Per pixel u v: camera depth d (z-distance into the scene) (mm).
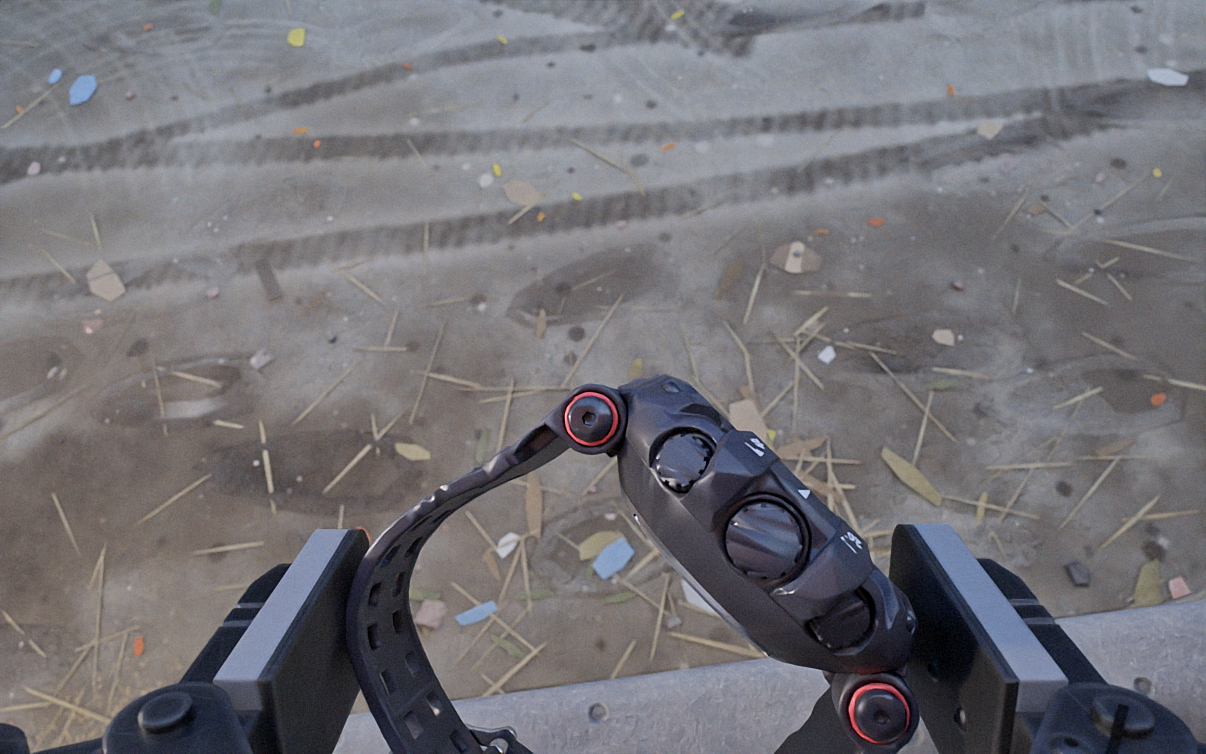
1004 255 1195
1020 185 1243
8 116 1466
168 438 1169
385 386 1179
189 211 1343
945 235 1220
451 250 1271
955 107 1315
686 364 1159
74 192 1378
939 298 1172
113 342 1245
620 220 1270
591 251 1253
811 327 1168
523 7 1486
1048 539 1019
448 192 1319
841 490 1062
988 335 1141
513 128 1366
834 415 1109
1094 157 1255
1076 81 1319
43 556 1108
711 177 1292
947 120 1305
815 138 1310
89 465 1161
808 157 1295
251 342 1230
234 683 95
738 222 1254
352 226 1304
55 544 1114
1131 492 1036
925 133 1298
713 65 1392
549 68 1417
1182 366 1102
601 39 1437
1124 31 1357
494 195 1309
